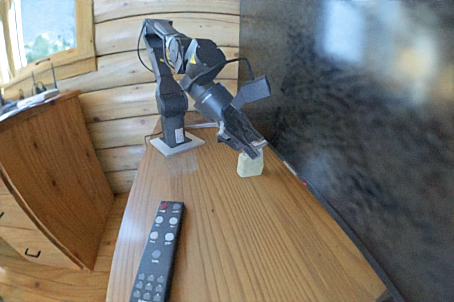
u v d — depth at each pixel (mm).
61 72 550
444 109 55
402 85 88
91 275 520
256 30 337
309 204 297
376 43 100
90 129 775
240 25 426
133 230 237
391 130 108
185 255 209
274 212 284
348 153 164
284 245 224
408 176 93
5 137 224
